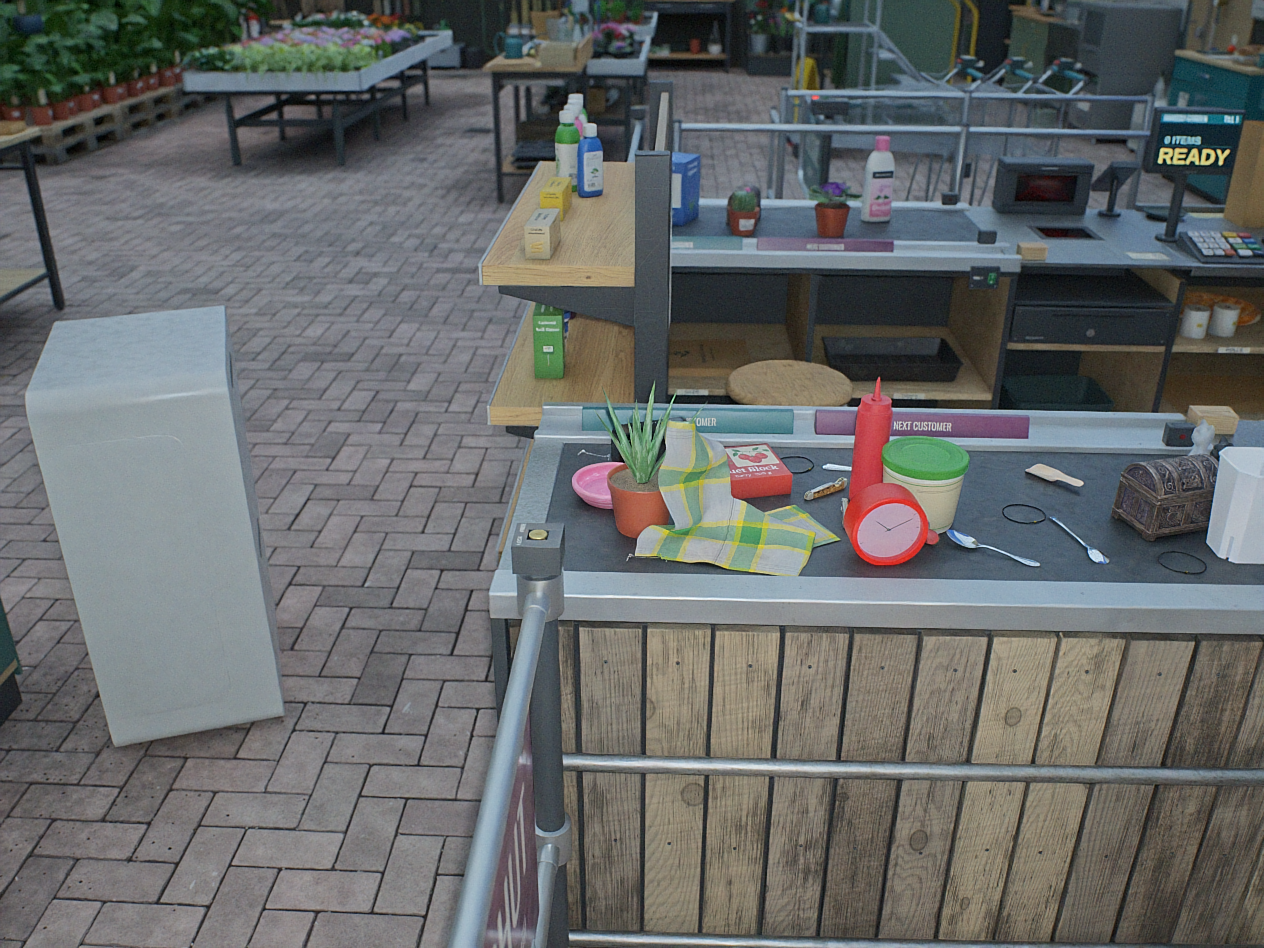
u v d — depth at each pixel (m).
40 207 5.181
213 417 2.219
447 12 14.531
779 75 13.888
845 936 1.763
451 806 2.356
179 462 2.232
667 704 1.570
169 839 2.261
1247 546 1.567
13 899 2.113
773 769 1.570
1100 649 1.500
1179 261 3.034
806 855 1.686
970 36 14.229
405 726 2.592
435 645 2.885
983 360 3.313
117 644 2.356
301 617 2.999
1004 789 1.614
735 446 1.854
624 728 1.591
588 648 1.531
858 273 3.067
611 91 9.244
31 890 2.134
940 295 3.710
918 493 1.619
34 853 2.222
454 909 2.106
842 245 3.084
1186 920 1.722
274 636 2.678
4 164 8.767
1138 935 1.738
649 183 1.925
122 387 2.157
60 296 5.378
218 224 6.968
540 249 2.043
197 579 2.352
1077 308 3.078
